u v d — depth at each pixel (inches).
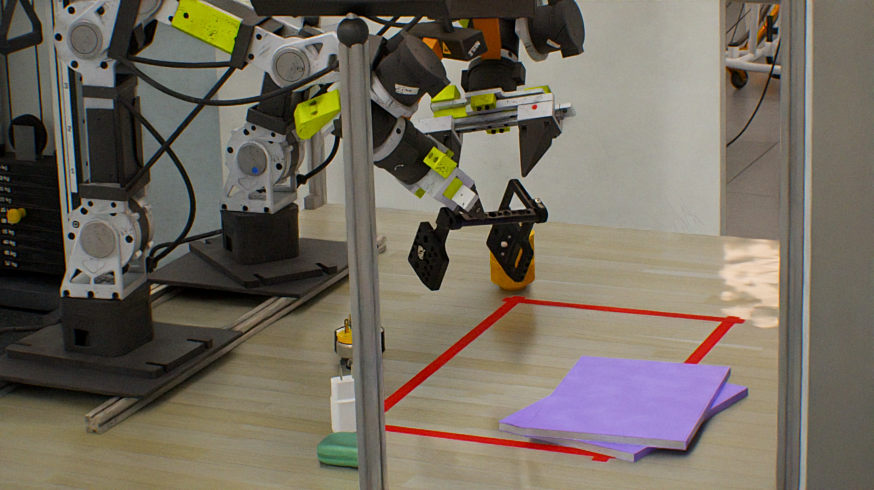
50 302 204.16
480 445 88.83
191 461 88.13
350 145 73.94
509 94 100.74
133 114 93.45
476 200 91.46
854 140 71.55
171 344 98.01
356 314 75.57
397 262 114.13
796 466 69.13
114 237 95.26
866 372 76.35
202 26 91.60
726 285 108.35
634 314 104.46
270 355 100.50
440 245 96.82
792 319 68.06
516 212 97.22
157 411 93.84
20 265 207.16
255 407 93.96
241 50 91.32
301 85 89.27
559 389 92.74
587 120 182.73
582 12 180.33
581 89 182.21
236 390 96.10
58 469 87.67
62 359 96.71
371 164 74.43
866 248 74.63
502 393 94.63
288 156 108.55
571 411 90.15
